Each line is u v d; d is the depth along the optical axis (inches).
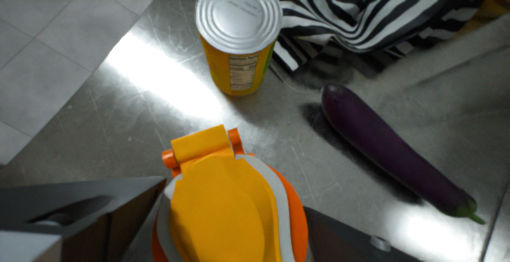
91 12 47.11
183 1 10.84
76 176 8.98
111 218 2.13
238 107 10.06
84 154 9.15
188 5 10.82
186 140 3.55
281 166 9.72
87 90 9.65
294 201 3.88
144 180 3.47
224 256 3.14
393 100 10.76
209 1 6.50
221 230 3.20
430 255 9.54
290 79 10.53
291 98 10.35
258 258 3.17
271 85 10.39
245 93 9.90
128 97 9.74
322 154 9.97
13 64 43.85
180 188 3.48
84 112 9.47
